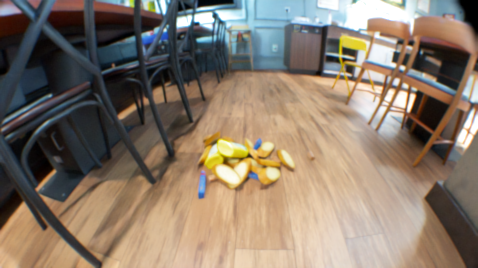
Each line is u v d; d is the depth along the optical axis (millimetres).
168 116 1303
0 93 138
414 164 604
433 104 692
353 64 1320
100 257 414
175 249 455
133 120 1333
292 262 399
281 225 498
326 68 2400
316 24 1999
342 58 2465
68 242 308
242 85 1952
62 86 536
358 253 375
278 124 1051
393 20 588
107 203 602
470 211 218
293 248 431
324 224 477
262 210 552
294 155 780
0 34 143
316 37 2137
